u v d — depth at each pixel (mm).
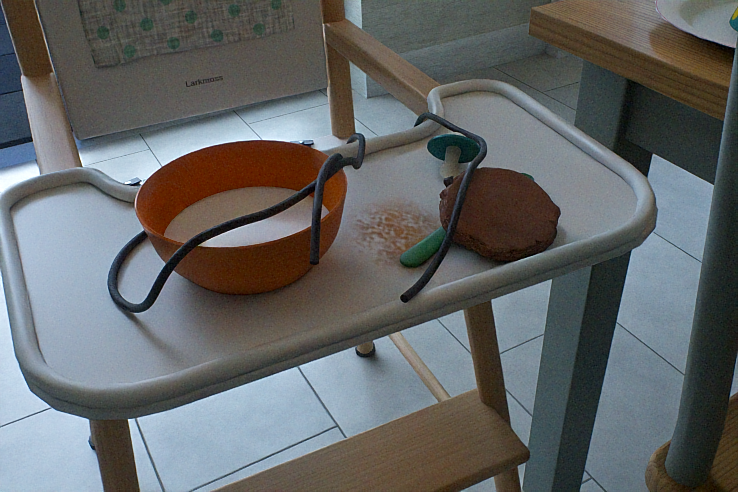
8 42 2919
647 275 1582
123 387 373
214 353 406
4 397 1344
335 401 1312
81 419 1295
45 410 1315
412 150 593
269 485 770
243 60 857
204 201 503
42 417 1301
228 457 1218
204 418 1288
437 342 1429
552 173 557
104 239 502
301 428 1264
